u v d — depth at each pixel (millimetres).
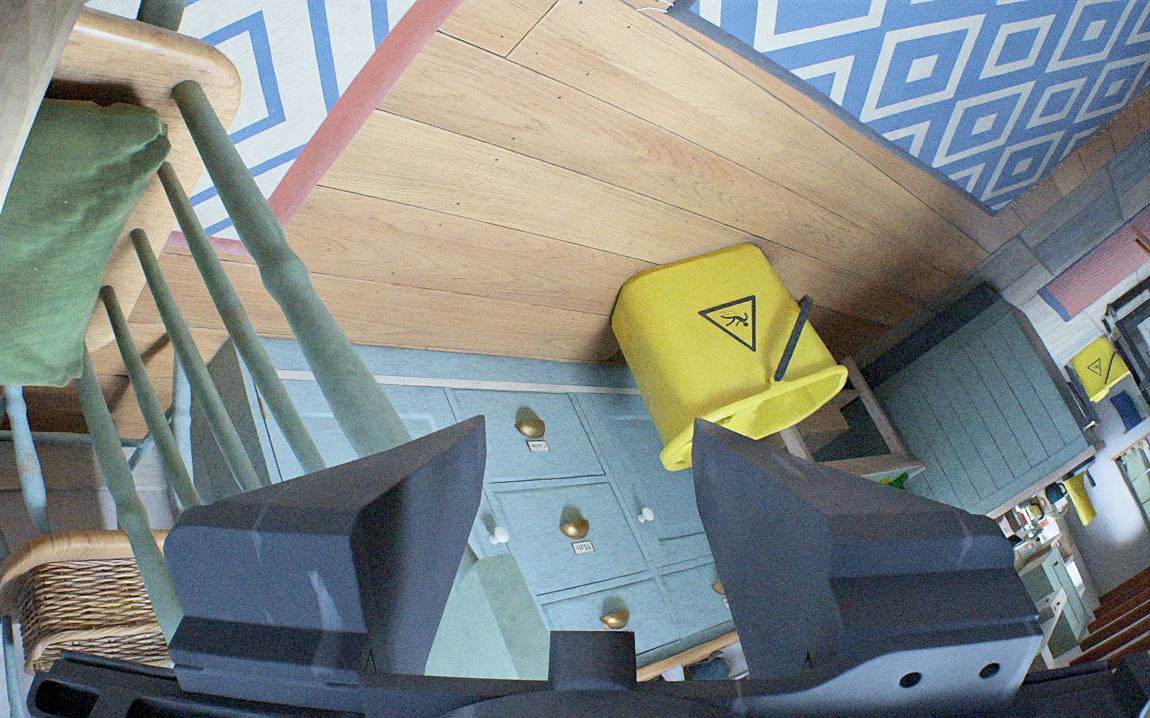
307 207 1395
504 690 101
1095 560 8175
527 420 2109
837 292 2789
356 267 1605
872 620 100
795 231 2246
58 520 1570
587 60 1358
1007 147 2302
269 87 1124
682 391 1958
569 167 1605
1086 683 109
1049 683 110
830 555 107
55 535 1097
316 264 1543
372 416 450
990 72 1869
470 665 431
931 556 107
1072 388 3273
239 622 115
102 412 695
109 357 1495
